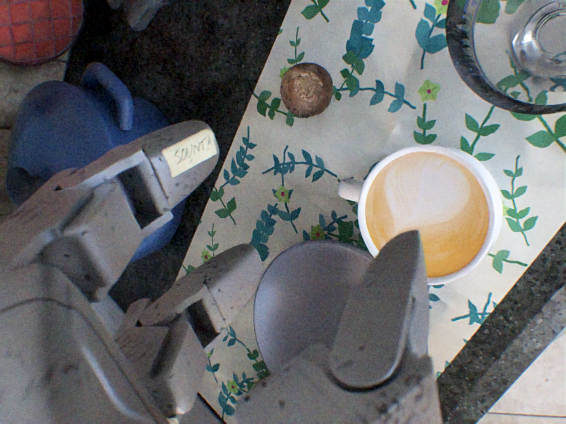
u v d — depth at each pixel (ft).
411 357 0.322
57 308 0.305
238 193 1.680
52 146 1.597
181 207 1.803
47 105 1.630
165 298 0.584
